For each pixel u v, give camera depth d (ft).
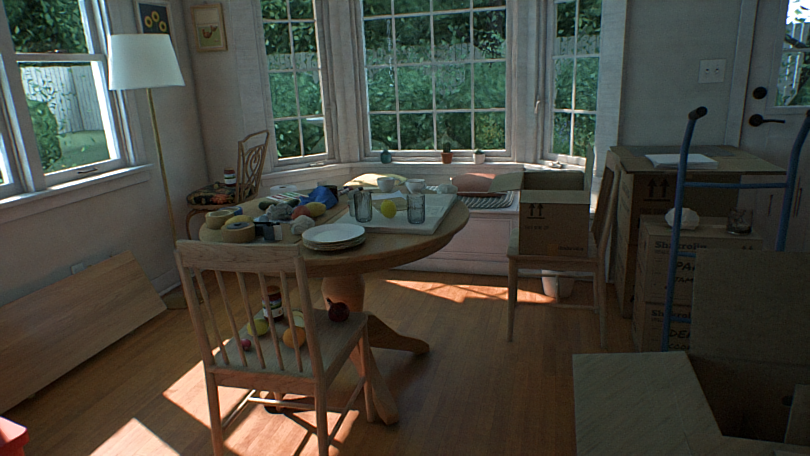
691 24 9.011
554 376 7.548
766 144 9.204
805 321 3.440
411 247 5.683
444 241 6.427
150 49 9.035
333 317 6.104
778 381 3.543
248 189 11.146
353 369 7.976
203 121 12.160
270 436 6.598
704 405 3.094
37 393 7.765
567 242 7.862
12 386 7.348
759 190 9.435
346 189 8.247
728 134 9.275
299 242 5.967
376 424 6.722
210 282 11.609
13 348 7.559
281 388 5.310
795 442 2.132
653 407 3.167
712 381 3.662
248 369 5.326
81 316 8.606
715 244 6.944
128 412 7.215
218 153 12.291
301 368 5.209
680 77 9.279
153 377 8.030
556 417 6.684
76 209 9.096
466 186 10.994
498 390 7.291
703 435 2.150
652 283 7.327
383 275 11.517
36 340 7.867
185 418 7.028
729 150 8.738
